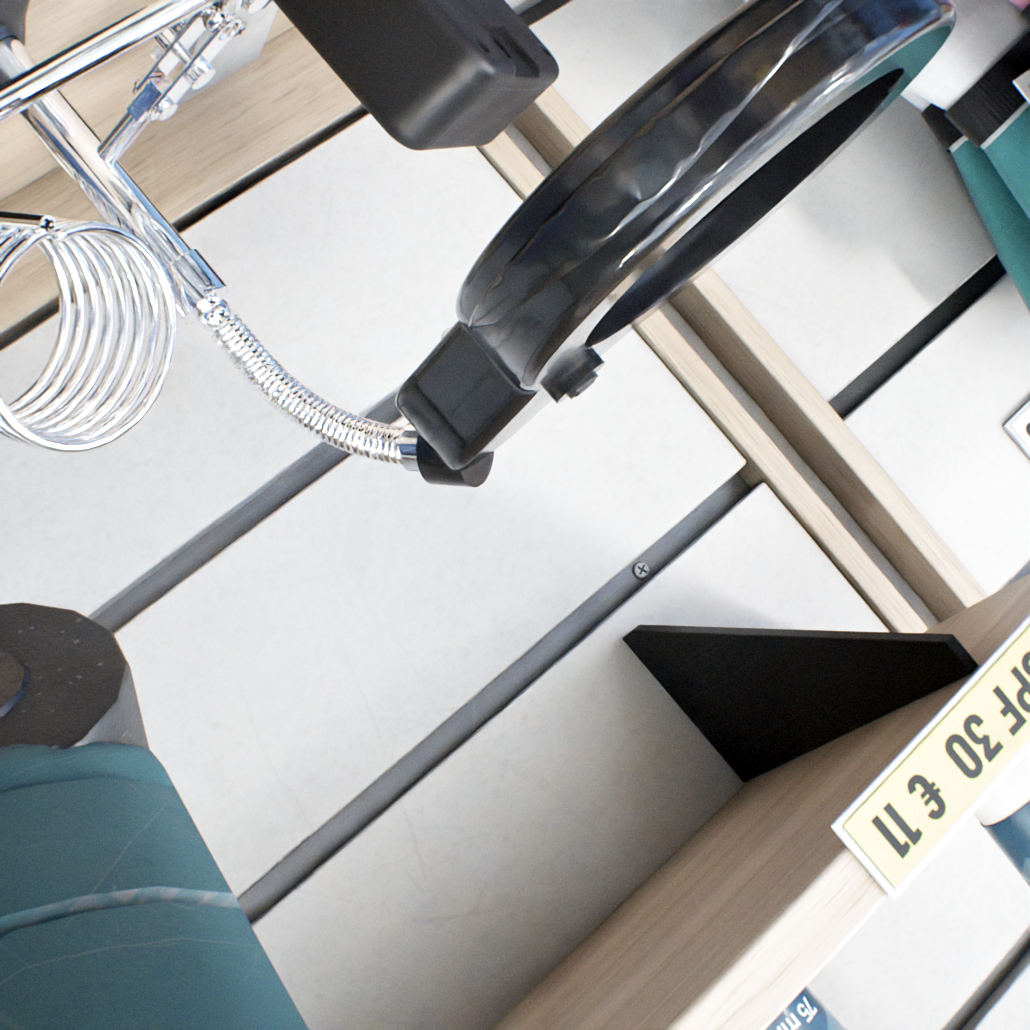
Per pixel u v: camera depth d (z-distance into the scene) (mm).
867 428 717
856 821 451
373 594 626
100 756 138
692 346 725
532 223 328
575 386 399
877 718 563
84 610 591
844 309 732
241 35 648
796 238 736
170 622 599
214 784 587
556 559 653
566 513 660
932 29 336
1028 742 476
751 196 413
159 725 587
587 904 615
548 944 606
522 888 609
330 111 683
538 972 601
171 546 608
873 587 690
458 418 400
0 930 119
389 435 427
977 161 737
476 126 560
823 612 682
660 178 315
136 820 131
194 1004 113
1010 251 730
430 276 674
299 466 644
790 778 587
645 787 636
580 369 396
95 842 127
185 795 582
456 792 613
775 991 431
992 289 762
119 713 143
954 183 775
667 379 693
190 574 608
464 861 606
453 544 642
